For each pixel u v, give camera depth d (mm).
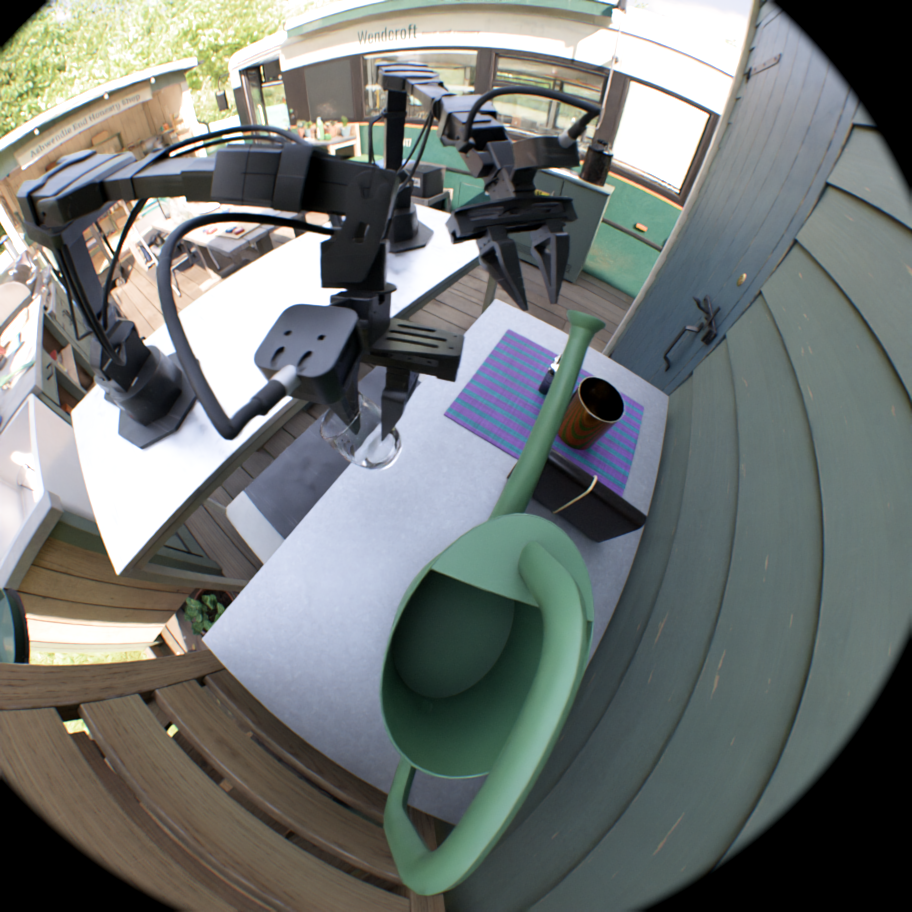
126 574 313
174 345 99
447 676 289
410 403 500
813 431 140
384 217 165
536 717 73
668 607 252
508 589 182
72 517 458
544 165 180
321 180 154
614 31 717
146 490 373
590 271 2326
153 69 1352
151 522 347
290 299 599
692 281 640
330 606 338
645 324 1037
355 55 1707
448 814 176
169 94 2087
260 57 1952
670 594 264
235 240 1191
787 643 78
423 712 220
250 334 545
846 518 73
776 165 206
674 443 465
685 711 124
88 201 125
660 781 82
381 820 182
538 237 294
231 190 135
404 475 436
